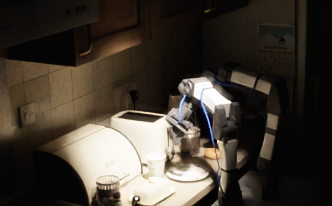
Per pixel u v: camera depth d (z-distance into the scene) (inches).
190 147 125.96
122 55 131.70
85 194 106.34
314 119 147.65
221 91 117.07
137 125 120.61
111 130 118.88
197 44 156.42
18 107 108.83
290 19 143.14
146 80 140.06
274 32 145.65
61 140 113.81
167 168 120.91
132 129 121.15
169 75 147.57
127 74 133.96
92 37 102.04
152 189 106.96
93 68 124.42
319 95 154.21
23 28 81.71
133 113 126.20
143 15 112.33
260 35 147.42
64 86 118.04
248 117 138.13
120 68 131.68
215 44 153.36
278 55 146.53
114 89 130.37
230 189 102.48
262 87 112.78
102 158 111.83
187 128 110.21
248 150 128.07
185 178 115.12
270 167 115.36
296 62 145.43
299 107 147.16
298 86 146.06
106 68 127.82
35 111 112.44
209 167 120.85
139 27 111.80
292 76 146.17
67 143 112.41
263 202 113.29
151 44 139.96
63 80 117.61
